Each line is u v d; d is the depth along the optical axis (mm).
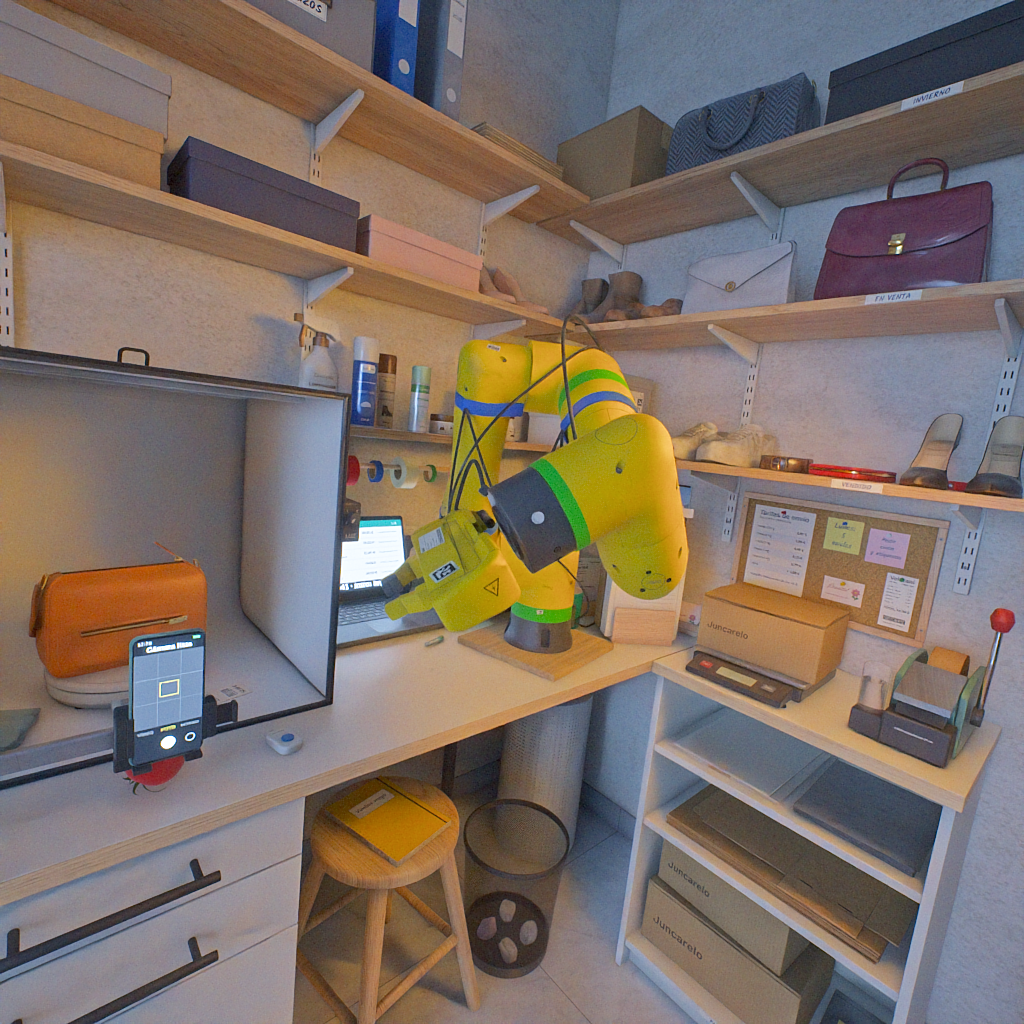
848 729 995
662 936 1288
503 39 1491
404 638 1201
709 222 1494
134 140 850
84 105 808
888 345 1216
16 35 753
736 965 1157
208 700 643
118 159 845
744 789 1107
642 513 554
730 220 1482
